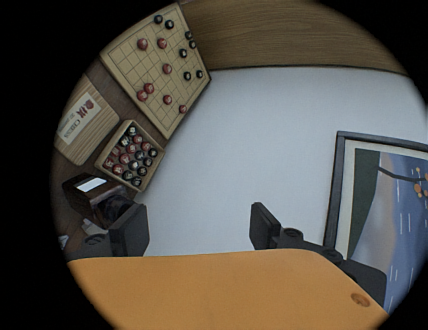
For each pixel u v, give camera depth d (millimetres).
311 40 534
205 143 545
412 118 415
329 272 51
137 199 498
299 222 360
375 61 508
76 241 339
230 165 478
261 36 575
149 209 469
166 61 472
